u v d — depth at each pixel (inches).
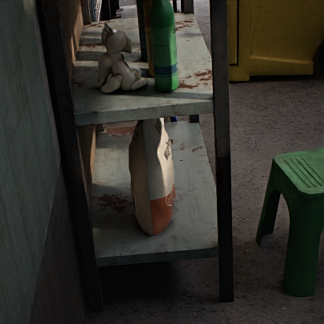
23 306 34.89
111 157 77.96
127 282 66.03
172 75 53.80
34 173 41.55
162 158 58.81
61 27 49.20
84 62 64.74
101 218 65.44
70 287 53.29
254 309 60.12
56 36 49.25
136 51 66.09
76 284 57.13
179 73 58.43
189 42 66.81
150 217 60.53
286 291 61.80
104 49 68.07
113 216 65.52
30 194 39.61
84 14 77.82
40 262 40.90
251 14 108.15
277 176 62.93
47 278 43.06
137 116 52.42
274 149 89.25
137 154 58.13
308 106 101.31
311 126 94.57
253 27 109.14
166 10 51.30
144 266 68.18
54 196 49.12
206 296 62.60
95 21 83.62
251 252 68.24
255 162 86.44
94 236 62.56
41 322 39.66
